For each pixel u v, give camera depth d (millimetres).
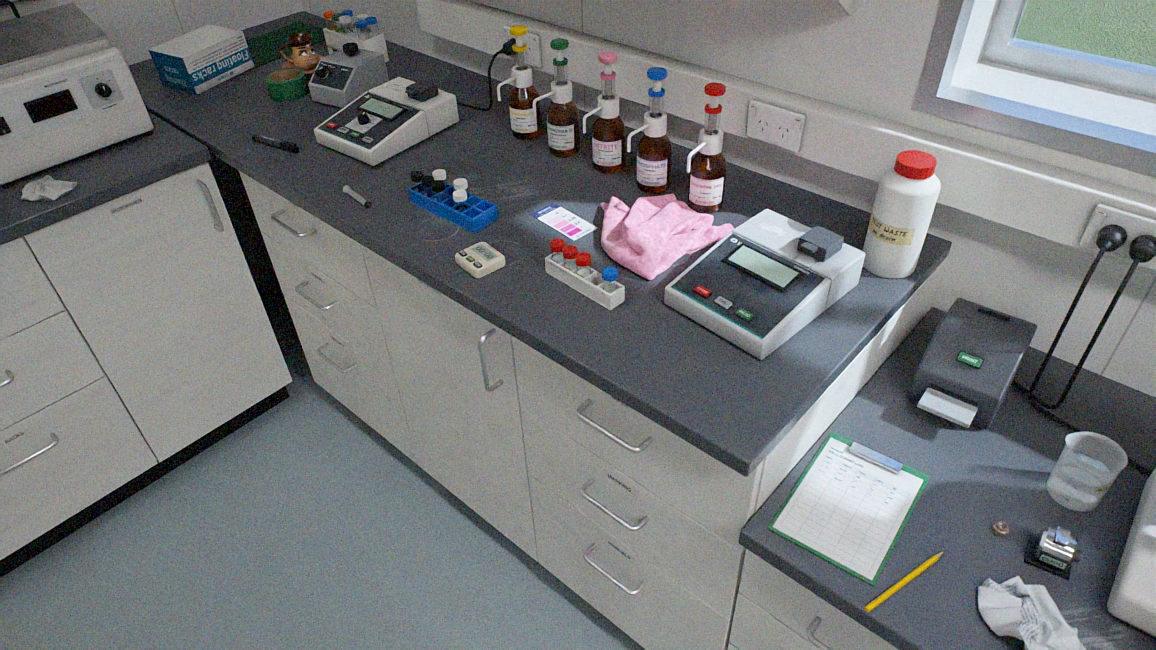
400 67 2125
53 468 1874
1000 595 1006
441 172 1529
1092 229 1170
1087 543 1081
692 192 1478
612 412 1249
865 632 1085
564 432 1395
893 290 1293
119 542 2034
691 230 1453
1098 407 1275
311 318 2038
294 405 2399
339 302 1838
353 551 1986
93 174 1713
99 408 1897
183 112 1949
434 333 1561
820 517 1126
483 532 2016
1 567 1954
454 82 2032
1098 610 1005
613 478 1357
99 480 1979
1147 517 1041
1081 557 1065
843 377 1208
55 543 2037
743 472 1041
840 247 1255
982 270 1385
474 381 1546
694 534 1266
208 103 1986
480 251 1390
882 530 1105
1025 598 1002
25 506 1861
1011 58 1361
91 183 1681
